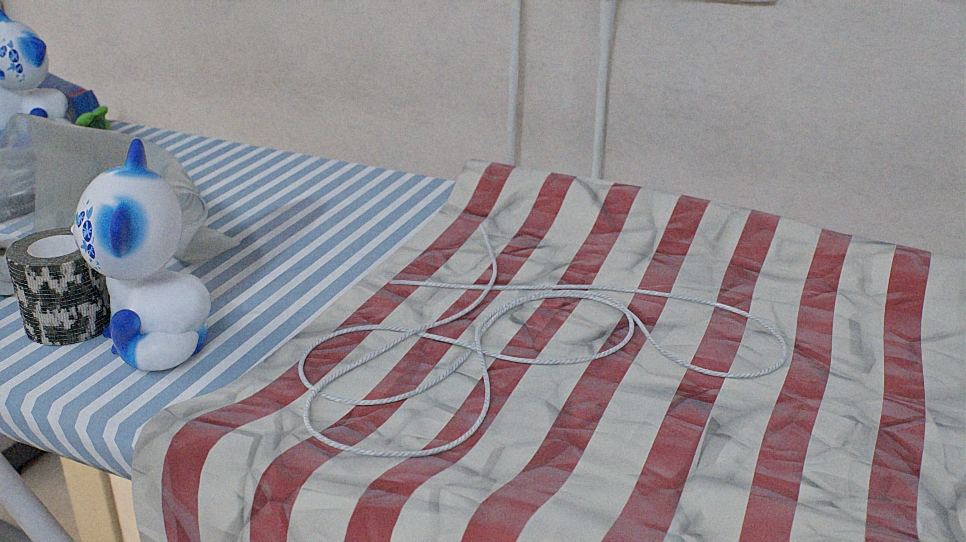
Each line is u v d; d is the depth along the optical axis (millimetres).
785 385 489
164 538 433
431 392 479
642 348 520
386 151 902
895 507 405
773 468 428
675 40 745
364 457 419
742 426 457
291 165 765
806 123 731
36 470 1746
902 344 527
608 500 403
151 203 461
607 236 645
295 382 484
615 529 377
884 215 738
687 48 744
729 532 387
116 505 1359
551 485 409
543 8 777
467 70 830
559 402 473
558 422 458
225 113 962
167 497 421
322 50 882
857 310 558
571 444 442
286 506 396
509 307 555
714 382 491
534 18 784
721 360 510
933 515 401
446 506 379
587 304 563
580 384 487
